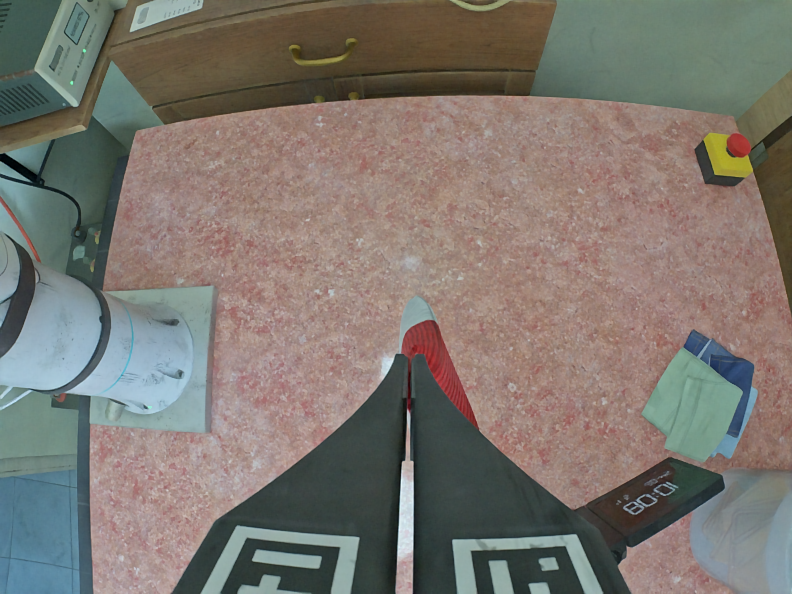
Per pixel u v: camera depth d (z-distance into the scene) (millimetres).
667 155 616
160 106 761
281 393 569
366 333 581
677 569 472
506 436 537
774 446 497
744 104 1131
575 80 1144
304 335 586
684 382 518
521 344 563
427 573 51
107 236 652
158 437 565
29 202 937
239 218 635
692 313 555
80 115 716
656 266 575
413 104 663
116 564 522
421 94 793
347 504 65
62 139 1045
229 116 685
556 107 647
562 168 620
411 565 506
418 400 110
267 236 624
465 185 622
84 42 698
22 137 723
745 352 534
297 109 676
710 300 557
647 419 524
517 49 662
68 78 670
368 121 660
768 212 1131
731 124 625
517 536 56
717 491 391
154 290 598
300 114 673
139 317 486
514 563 51
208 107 783
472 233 604
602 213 599
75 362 367
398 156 641
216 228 634
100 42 747
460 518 61
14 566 1203
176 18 598
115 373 435
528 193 613
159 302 588
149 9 613
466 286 587
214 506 538
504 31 623
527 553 52
